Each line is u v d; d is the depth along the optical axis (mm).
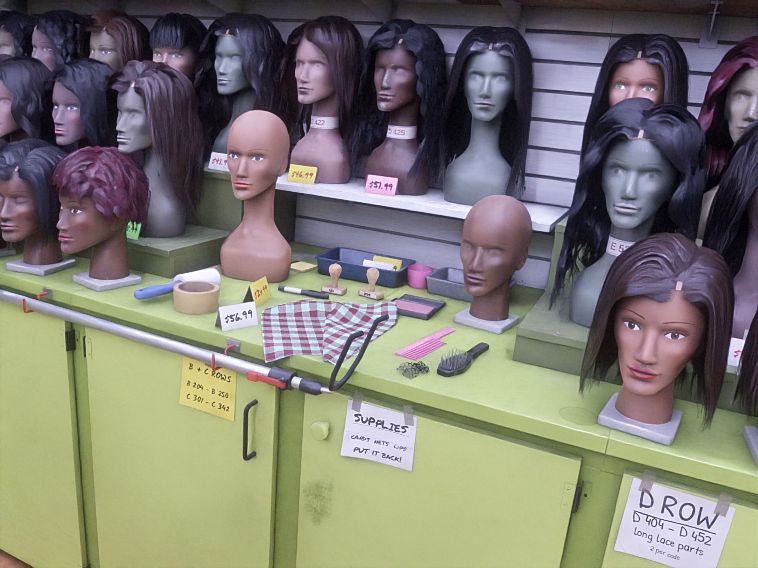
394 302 1563
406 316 1522
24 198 1502
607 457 1064
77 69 1717
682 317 936
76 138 1771
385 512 1249
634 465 1048
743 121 1339
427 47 1633
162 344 1309
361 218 2053
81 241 1460
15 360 1631
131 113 1640
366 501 1263
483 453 1133
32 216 1523
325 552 1336
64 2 2368
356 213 2056
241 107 1942
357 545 1297
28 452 1697
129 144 1657
